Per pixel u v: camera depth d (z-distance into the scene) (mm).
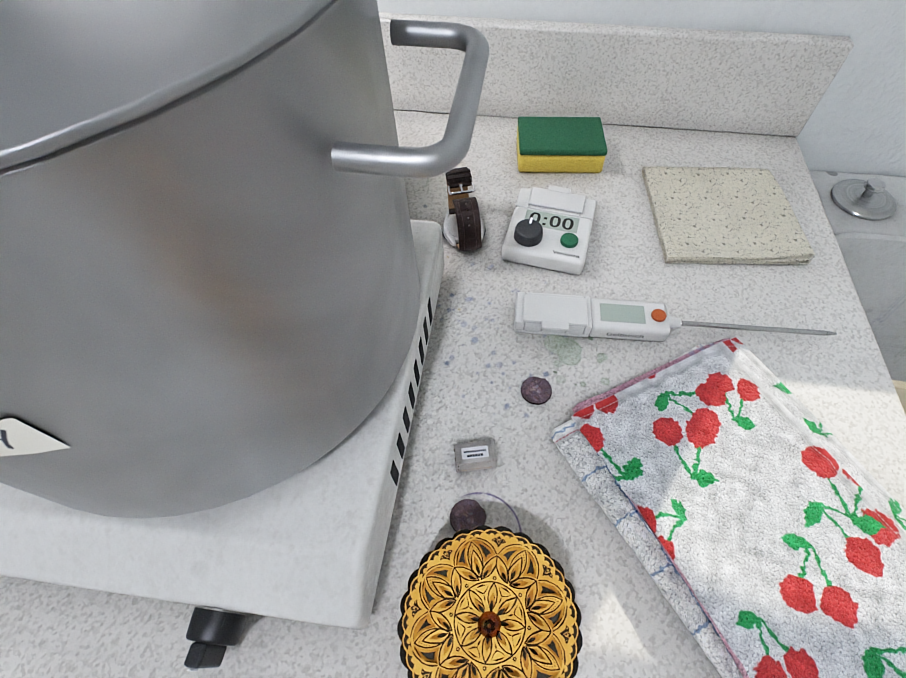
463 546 269
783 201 468
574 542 312
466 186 461
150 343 140
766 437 324
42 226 103
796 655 256
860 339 397
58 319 121
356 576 246
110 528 255
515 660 238
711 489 305
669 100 528
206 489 218
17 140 89
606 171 516
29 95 94
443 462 342
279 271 156
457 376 380
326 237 167
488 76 532
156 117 102
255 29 112
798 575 278
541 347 394
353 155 145
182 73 102
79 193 103
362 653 280
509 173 515
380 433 281
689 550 279
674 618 289
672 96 524
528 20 493
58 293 115
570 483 333
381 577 302
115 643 283
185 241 126
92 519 256
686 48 483
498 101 554
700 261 440
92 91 96
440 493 330
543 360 388
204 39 107
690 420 330
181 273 131
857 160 590
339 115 151
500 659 238
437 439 352
